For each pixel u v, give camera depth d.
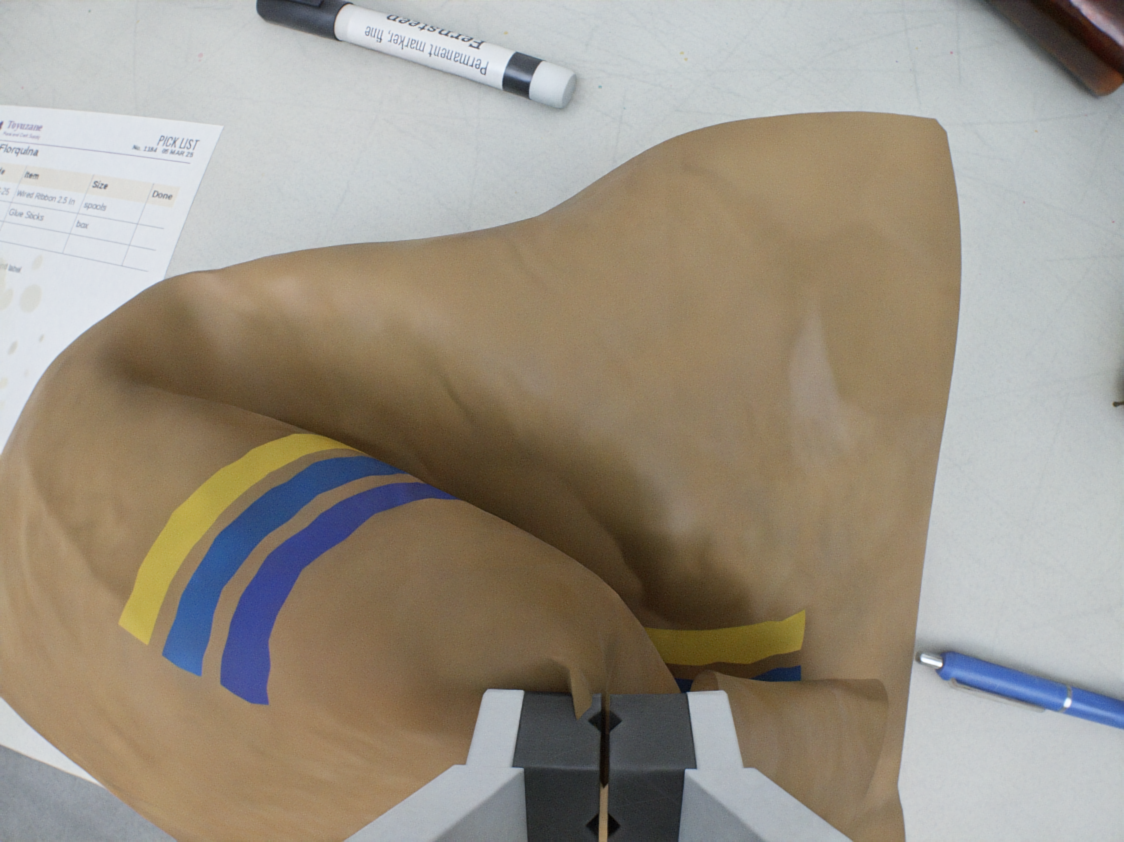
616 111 0.275
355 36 0.276
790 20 0.277
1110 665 0.229
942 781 0.228
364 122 0.281
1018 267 0.255
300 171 0.279
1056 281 0.253
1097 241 0.255
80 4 0.306
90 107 0.294
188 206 0.280
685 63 0.276
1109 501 0.239
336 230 0.274
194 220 0.279
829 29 0.276
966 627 0.236
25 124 0.296
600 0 0.284
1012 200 0.259
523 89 0.267
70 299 0.278
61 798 0.985
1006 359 0.250
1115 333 0.248
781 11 0.278
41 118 0.295
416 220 0.272
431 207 0.273
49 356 0.275
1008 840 0.222
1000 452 0.245
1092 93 0.265
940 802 0.227
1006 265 0.255
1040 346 0.250
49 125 0.294
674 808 0.081
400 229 0.272
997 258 0.256
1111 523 0.237
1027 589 0.237
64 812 0.981
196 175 0.282
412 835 0.069
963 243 0.258
